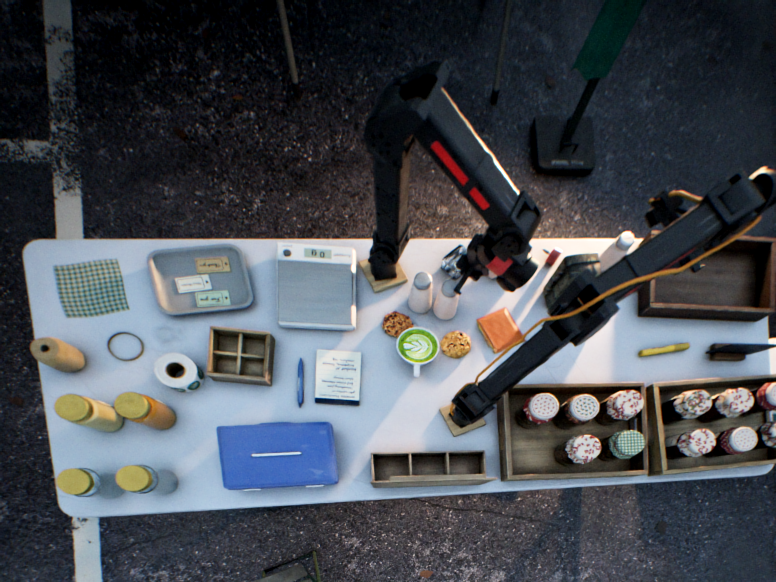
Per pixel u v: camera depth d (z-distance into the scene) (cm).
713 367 105.3
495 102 168.1
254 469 86.9
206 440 93.4
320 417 95.8
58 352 83.2
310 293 90.9
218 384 93.1
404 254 96.1
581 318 64.6
